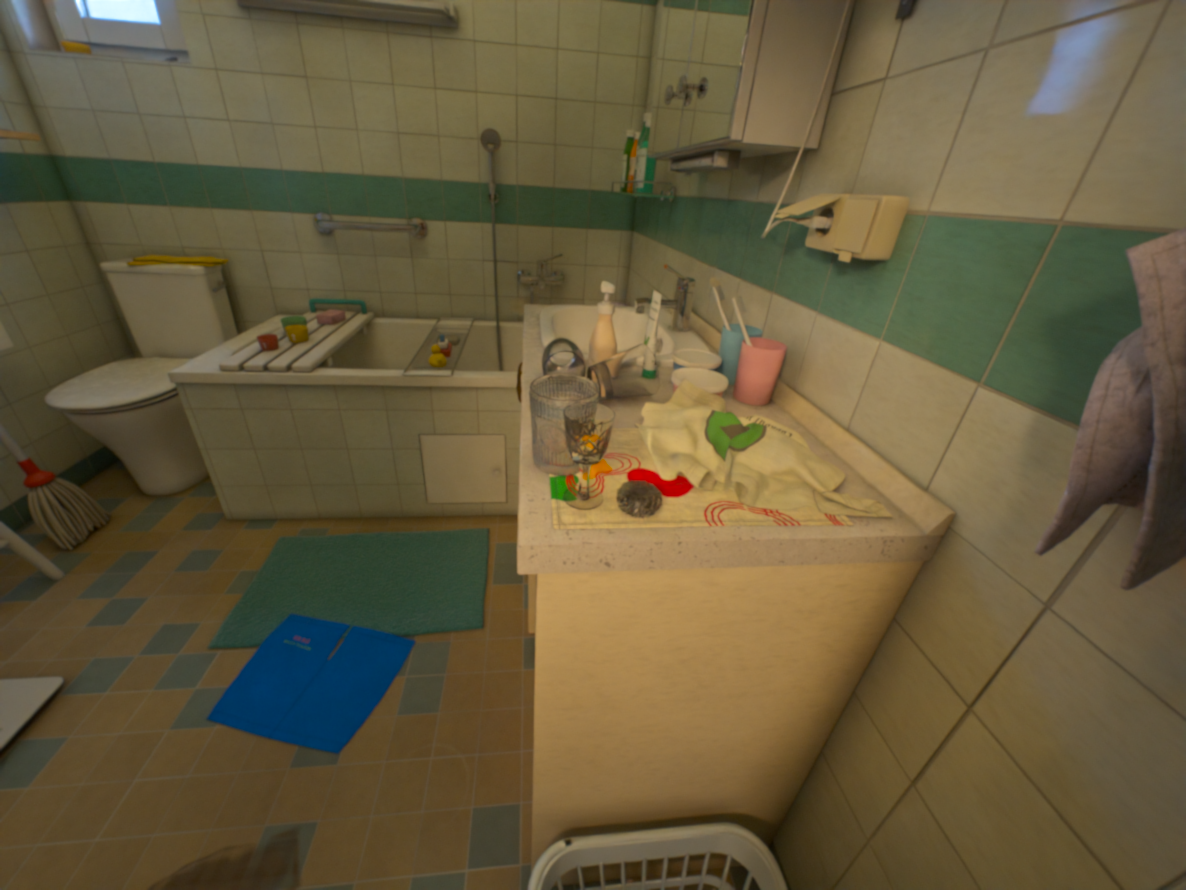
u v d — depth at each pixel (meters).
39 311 1.640
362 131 1.741
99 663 1.172
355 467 1.626
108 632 1.250
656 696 0.599
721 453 0.604
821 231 0.680
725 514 0.512
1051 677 0.401
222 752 1.010
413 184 1.839
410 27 1.615
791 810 0.794
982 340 0.463
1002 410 0.443
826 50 0.666
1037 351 0.413
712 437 0.611
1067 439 0.390
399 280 2.003
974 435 0.471
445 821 0.924
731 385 0.868
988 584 0.457
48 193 1.669
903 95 0.562
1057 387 0.398
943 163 0.508
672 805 0.745
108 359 1.912
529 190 1.890
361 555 1.551
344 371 1.474
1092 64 0.374
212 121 1.682
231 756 1.004
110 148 1.689
